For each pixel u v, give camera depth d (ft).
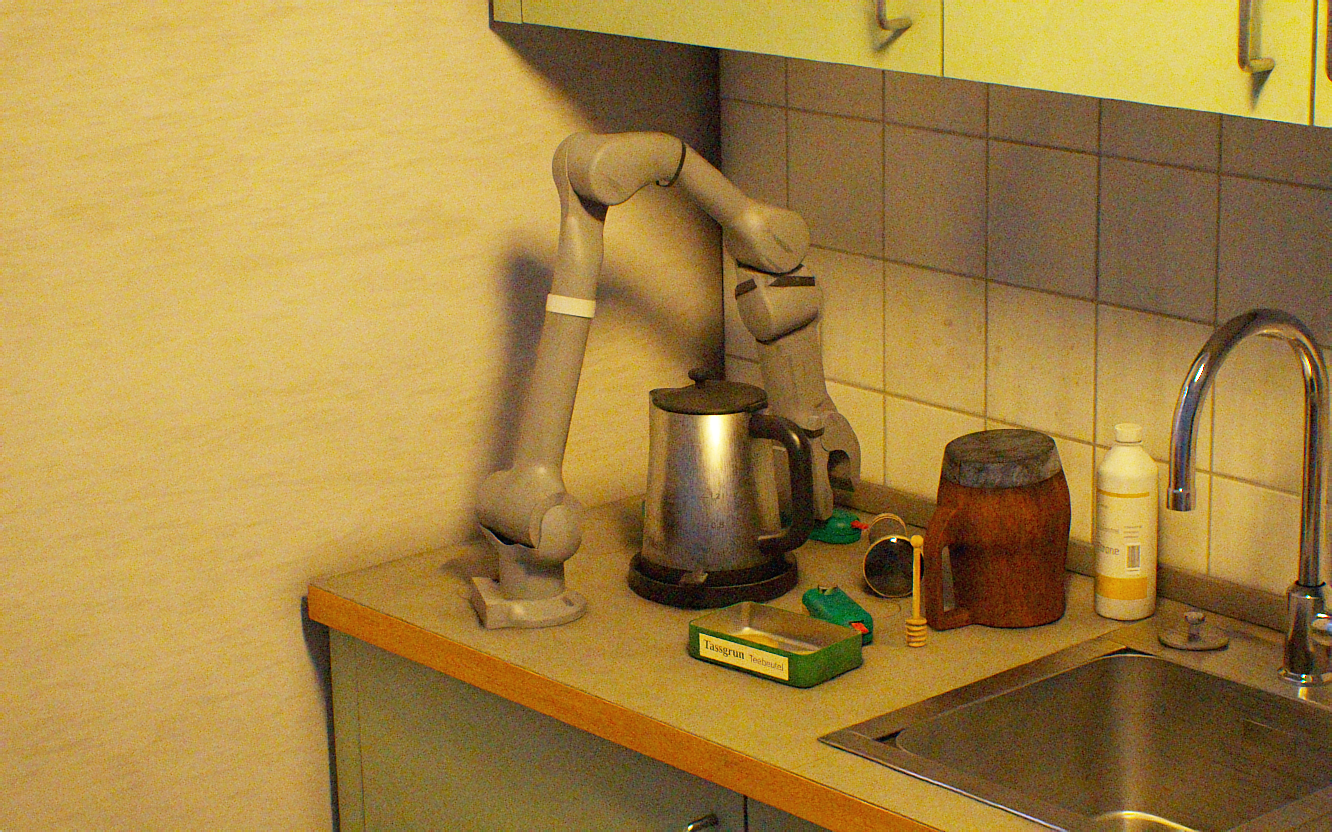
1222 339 8.131
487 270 10.259
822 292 9.840
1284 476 9.088
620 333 10.731
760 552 9.599
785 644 9.147
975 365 10.018
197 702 9.777
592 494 10.788
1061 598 9.347
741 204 9.613
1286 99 7.508
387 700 9.789
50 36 8.944
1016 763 8.798
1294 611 8.653
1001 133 9.718
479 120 10.111
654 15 9.329
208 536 9.682
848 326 10.463
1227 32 7.611
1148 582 9.308
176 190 9.349
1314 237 8.824
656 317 10.835
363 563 10.136
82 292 9.188
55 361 9.170
